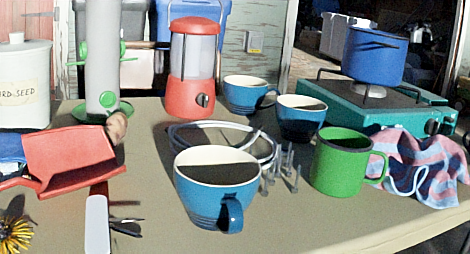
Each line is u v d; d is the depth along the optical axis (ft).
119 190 1.475
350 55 2.425
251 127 2.297
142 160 1.761
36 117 1.867
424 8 24.993
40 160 1.408
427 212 1.510
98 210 1.218
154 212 1.361
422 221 1.455
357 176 1.559
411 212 1.507
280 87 10.195
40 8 7.249
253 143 2.110
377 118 2.102
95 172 1.528
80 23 6.070
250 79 2.707
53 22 7.436
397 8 27.927
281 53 9.872
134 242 1.174
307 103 2.329
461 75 13.189
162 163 1.756
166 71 3.662
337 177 1.555
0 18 6.930
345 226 1.387
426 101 2.523
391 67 2.300
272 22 9.461
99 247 1.034
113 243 1.150
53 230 1.149
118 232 1.211
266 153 1.996
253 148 2.043
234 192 1.173
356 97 2.403
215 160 1.465
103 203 1.264
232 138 2.150
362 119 2.102
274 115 2.637
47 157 1.431
